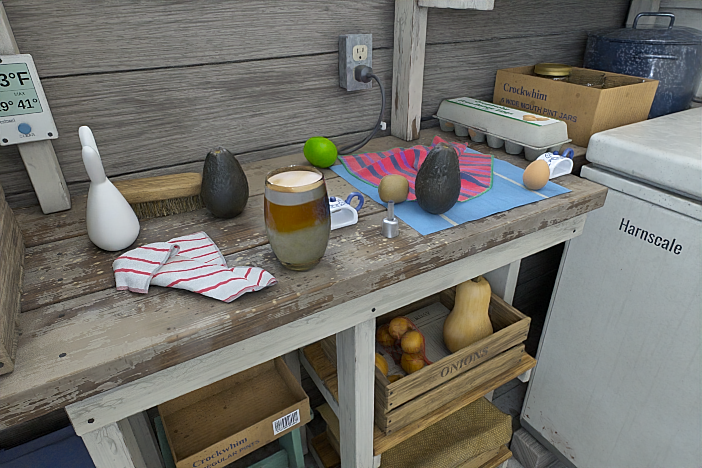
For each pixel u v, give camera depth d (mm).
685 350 815
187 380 521
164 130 828
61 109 734
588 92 926
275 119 929
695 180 725
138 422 931
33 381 408
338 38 925
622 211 850
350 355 705
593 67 1154
